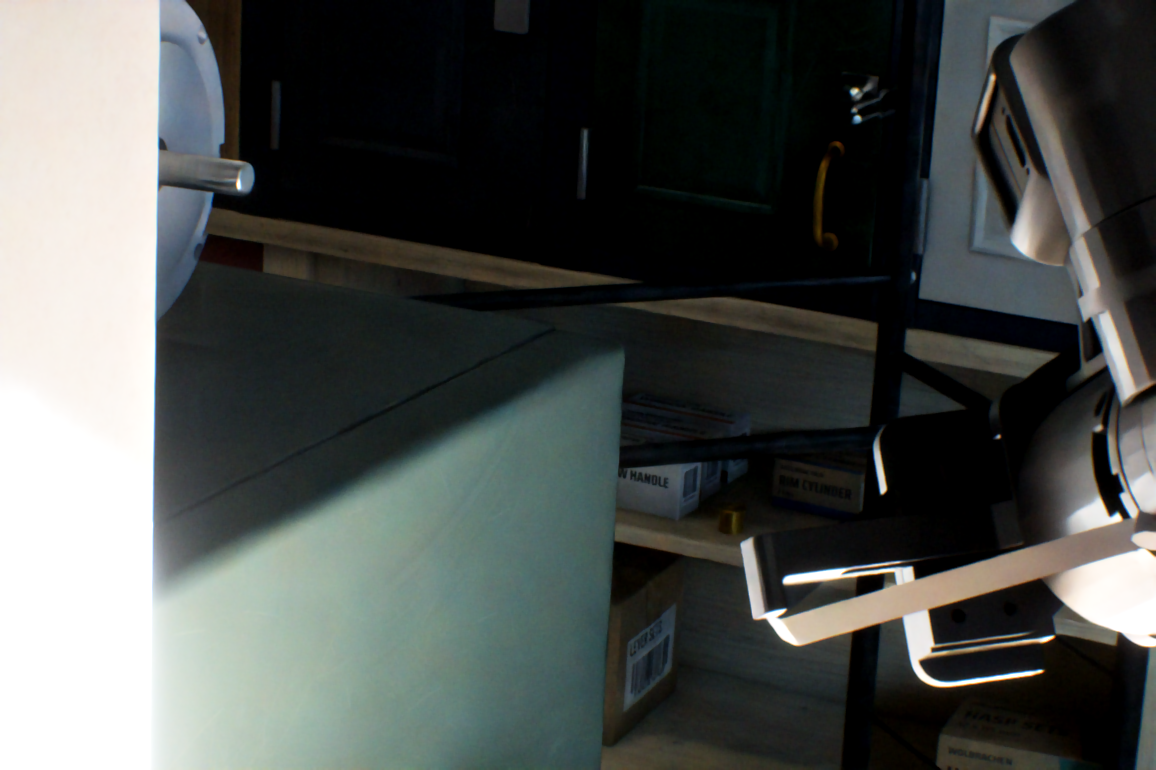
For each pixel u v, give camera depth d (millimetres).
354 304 1558
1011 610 691
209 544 1208
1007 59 677
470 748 1437
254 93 3620
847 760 3305
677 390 3891
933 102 3258
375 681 1338
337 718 1312
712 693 3902
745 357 3839
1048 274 3245
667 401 3812
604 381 1503
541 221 3499
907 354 3155
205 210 1488
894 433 703
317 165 3606
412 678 1370
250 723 1244
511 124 3481
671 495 3611
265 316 1528
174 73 1429
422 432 1360
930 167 3275
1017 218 672
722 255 3405
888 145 3290
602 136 3435
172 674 1183
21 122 894
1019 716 3591
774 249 3376
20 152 896
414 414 1385
